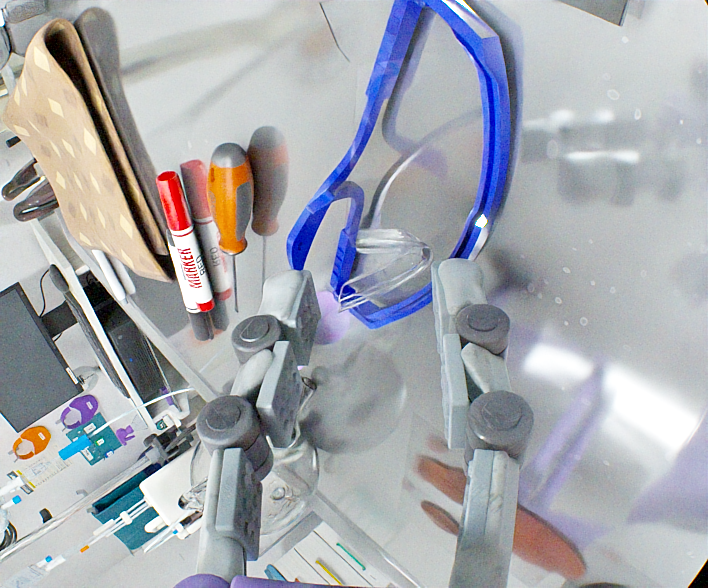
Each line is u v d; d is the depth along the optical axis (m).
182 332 0.592
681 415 0.122
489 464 0.076
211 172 0.249
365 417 0.309
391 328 0.235
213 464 0.089
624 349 0.133
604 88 0.101
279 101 0.212
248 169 0.250
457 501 0.265
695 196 0.093
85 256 0.945
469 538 0.066
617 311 0.129
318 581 2.209
